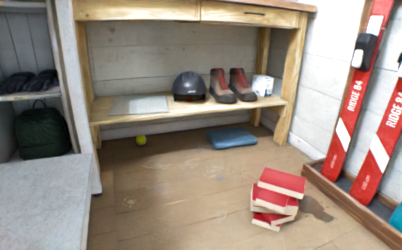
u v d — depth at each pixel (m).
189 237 0.793
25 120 1.010
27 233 0.500
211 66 1.530
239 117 1.771
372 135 0.958
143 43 1.311
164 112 1.099
